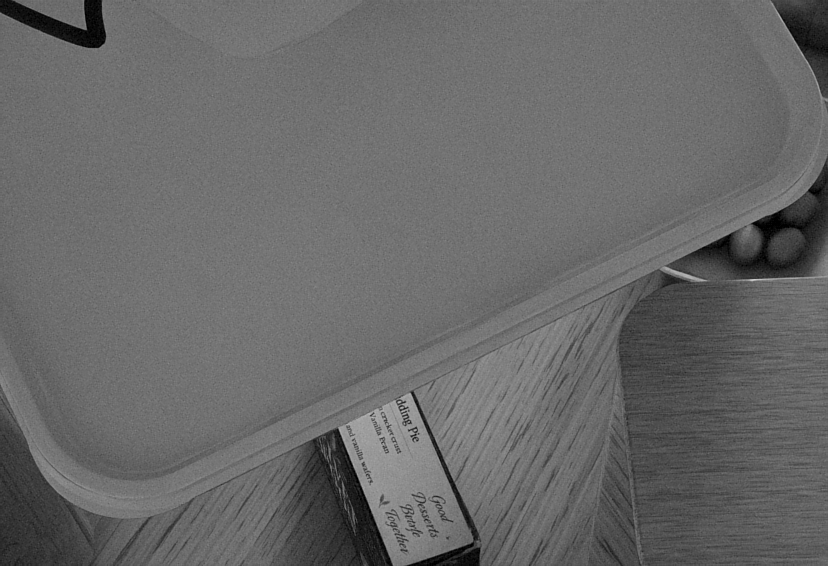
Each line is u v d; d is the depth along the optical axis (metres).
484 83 0.390
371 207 0.381
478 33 0.393
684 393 0.394
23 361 0.363
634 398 0.394
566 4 0.397
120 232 0.375
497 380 0.634
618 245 0.383
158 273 0.374
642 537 0.373
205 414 0.366
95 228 0.375
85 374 0.367
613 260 0.374
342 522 0.601
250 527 0.601
